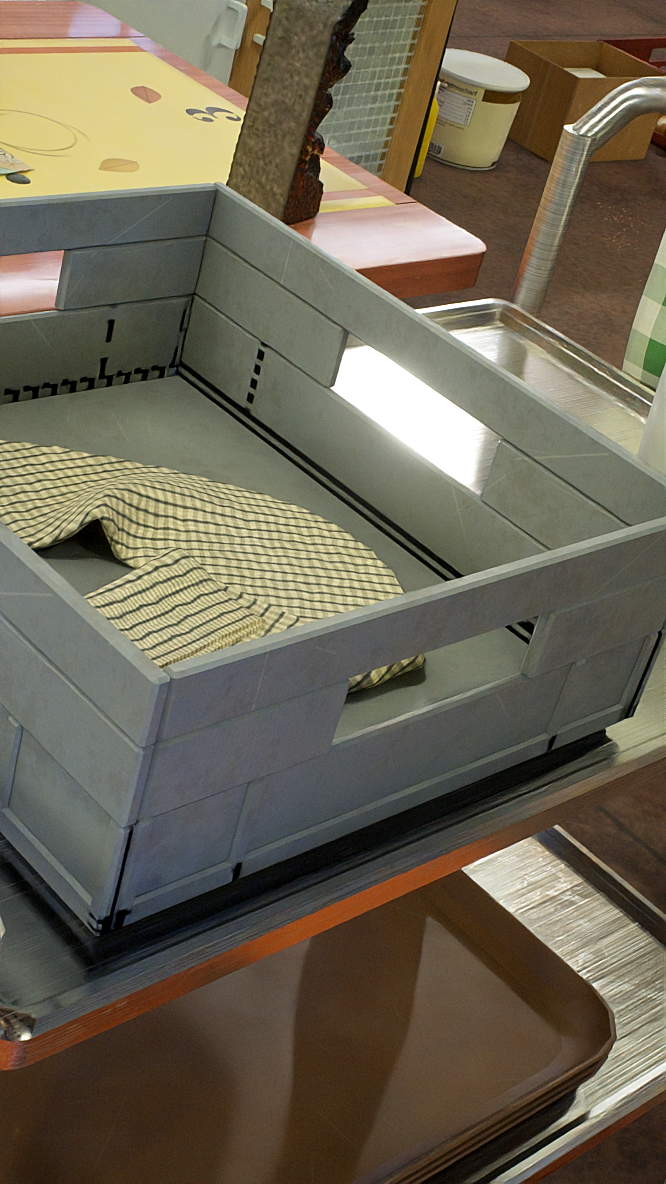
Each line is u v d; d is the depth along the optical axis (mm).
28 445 878
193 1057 997
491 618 680
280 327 923
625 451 784
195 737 592
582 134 1143
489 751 744
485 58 3936
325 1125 979
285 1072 1004
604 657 767
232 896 667
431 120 3687
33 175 1183
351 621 618
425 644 658
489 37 4877
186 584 788
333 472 918
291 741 633
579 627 732
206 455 923
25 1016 581
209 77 1448
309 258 897
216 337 962
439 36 2463
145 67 1429
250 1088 989
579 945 1184
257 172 1209
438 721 701
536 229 1178
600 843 2014
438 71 3423
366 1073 1018
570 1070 1030
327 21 1148
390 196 1315
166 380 982
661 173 4207
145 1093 968
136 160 1251
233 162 1217
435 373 851
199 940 629
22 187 1161
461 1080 1031
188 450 922
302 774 655
